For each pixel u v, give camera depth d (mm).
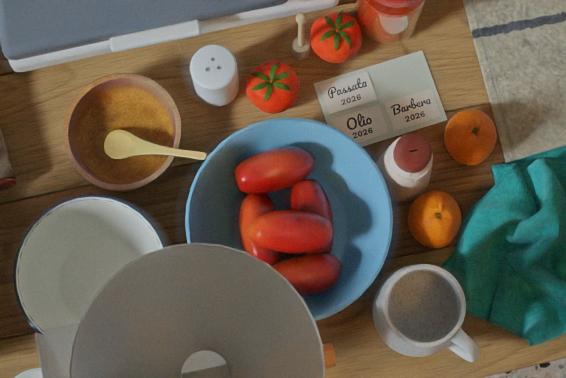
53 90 1208
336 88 1207
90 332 858
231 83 1146
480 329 1159
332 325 1158
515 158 1194
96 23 1142
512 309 1151
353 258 1154
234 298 888
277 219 1097
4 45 1138
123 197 1184
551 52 1219
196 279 883
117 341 875
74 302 1157
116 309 870
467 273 1148
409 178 1107
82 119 1182
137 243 1157
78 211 1132
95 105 1188
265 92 1163
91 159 1179
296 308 864
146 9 1145
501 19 1226
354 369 1149
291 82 1168
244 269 873
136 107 1192
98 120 1189
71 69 1213
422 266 1080
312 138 1154
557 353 1154
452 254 1171
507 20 1226
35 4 1146
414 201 1157
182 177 1189
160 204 1183
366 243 1147
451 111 1207
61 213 1120
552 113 1204
